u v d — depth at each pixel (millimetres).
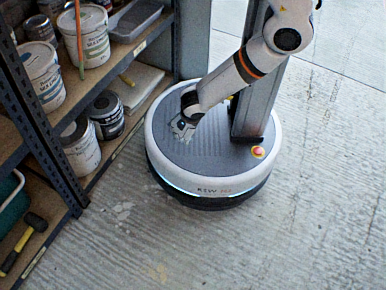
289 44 502
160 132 1103
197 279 1050
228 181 993
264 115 982
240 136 1067
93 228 1147
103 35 924
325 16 2171
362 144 1437
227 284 1042
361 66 1818
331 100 1611
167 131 1106
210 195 1046
